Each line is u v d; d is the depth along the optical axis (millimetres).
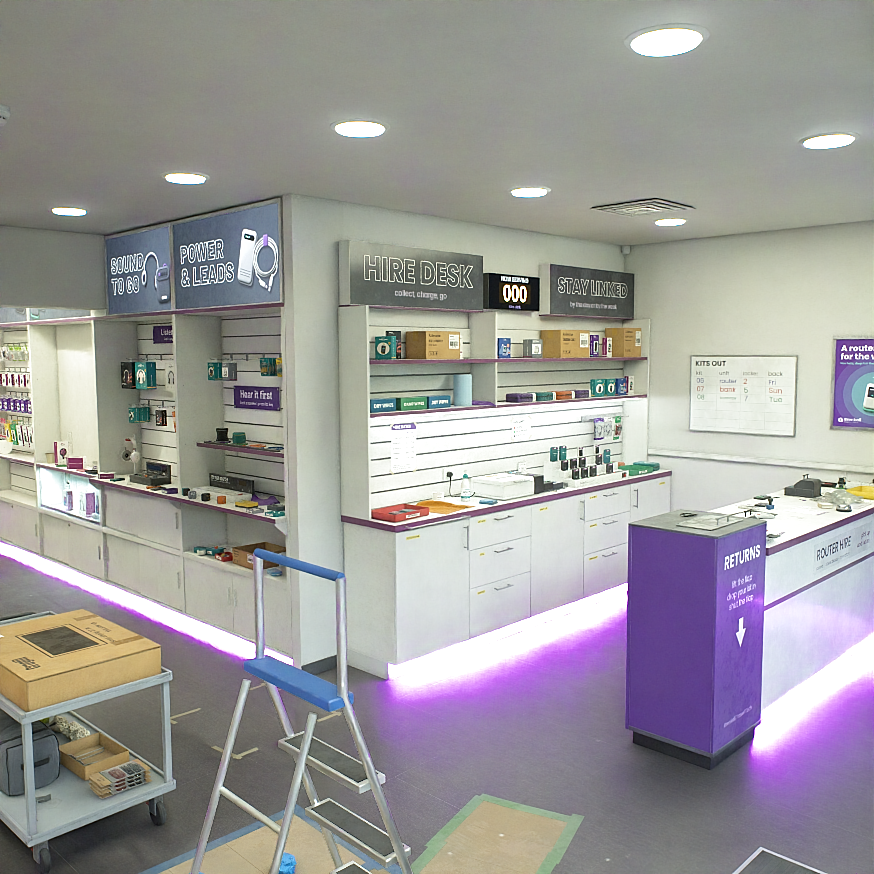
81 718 3947
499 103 2999
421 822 3376
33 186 4421
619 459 7099
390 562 4759
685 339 6682
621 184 4449
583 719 4319
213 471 5854
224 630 5427
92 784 3316
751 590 3929
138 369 6340
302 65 2594
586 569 6072
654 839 3250
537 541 5640
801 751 3960
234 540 5901
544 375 6301
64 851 3191
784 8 2183
